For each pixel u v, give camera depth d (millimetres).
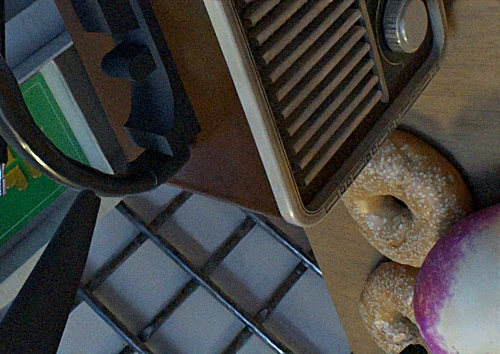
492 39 302
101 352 1492
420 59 303
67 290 88
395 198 408
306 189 259
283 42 239
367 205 400
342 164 271
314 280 1607
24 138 222
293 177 244
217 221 1695
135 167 258
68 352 1489
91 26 244
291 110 244
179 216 1700
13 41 771
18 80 726
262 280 1605
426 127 361
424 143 362
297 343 1514
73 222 97
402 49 280
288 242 1628
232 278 1606
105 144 839
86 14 242
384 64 283
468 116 336
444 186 348
